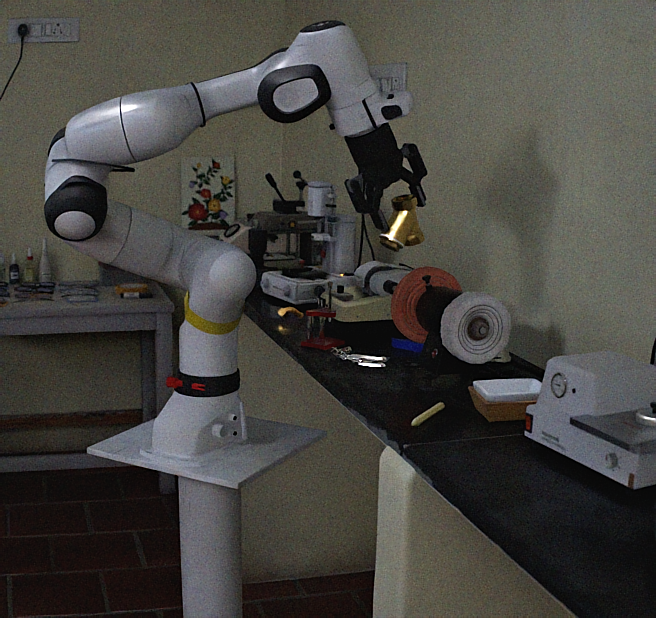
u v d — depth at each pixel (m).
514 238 2.066
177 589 2.721
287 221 2.859
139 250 1.772
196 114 1.642
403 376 1.892
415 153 1.669
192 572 1.970
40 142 3.552
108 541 3.008
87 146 1.573
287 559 2.803
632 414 1.368
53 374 3.727
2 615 2.490
